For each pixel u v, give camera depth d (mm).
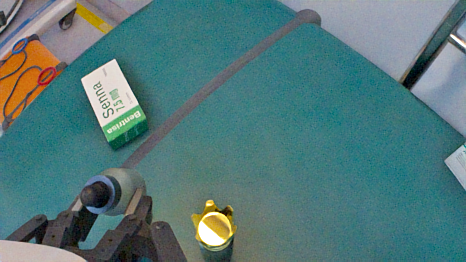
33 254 65
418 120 444
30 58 701
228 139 371
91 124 331
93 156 325
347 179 396
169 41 381
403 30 542
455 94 588
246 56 401
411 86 505
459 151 408
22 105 672
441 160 438
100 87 322
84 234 197
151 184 337
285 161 382
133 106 329
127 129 322
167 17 389
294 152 387
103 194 177
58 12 838
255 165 372
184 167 351
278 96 400
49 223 175
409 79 492
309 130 399
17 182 290
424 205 414
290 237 364
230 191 358
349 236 380
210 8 409
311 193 381
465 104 592
